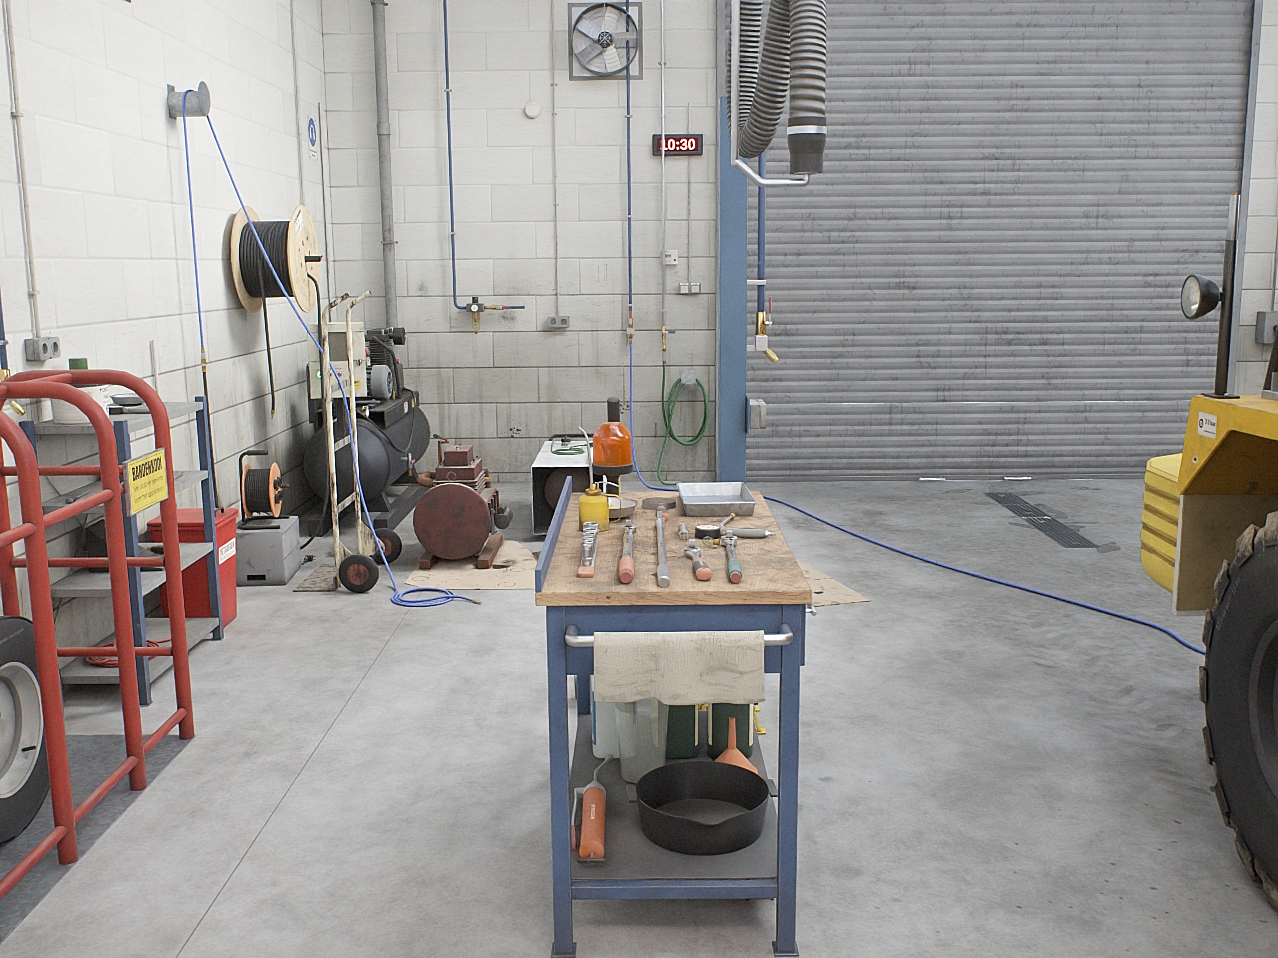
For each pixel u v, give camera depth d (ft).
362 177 26.456
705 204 26.521
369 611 17.401
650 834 9.183
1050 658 15.043
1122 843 10.235
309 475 22.061
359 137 26.302
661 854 9.013
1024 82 25.882
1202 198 26.269
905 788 11.369
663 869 8.789
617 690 7.972
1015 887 9.538
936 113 26.028
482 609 17.452
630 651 7.925
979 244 26.458
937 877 9.711
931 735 12.638
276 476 19.228
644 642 7.927
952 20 25.690
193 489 18.290
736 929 8.984
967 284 26.604
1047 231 26.434
